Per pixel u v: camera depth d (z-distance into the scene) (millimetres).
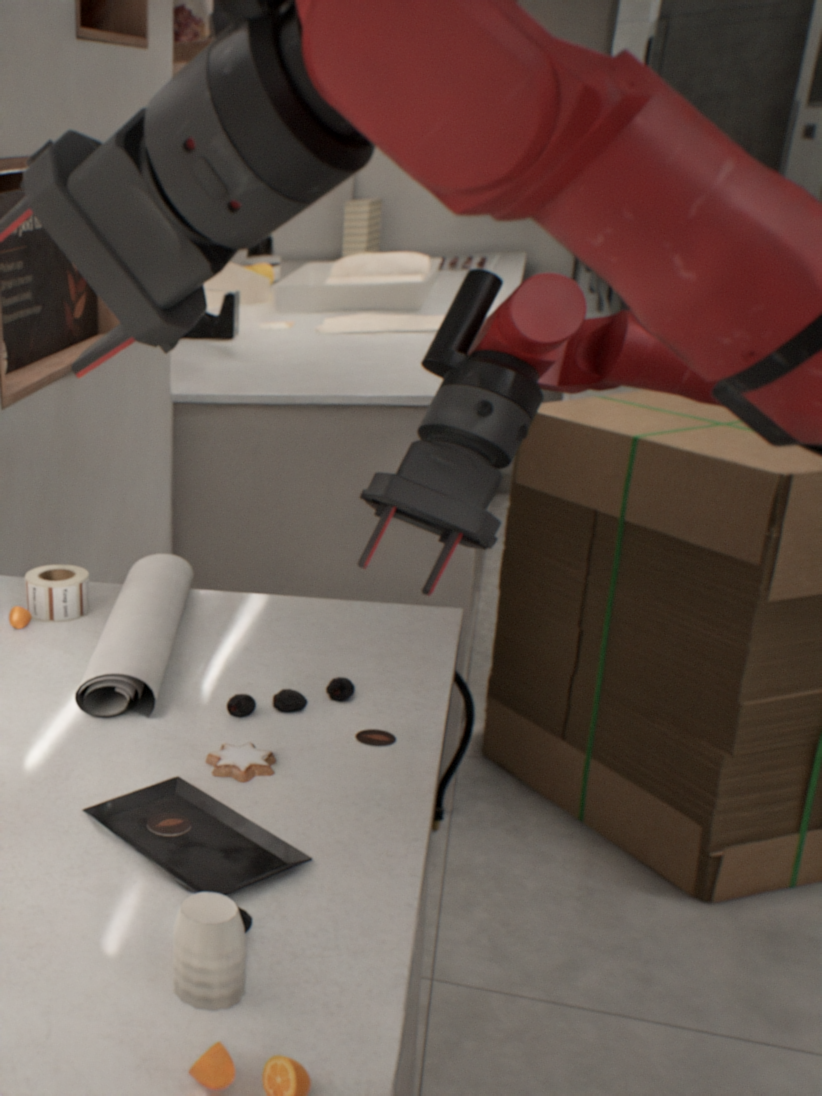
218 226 602
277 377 2697
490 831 2661
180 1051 728
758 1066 1999
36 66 1726
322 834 942
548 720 2732
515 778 2867
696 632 2300
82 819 980
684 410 2537
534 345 1116
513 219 550
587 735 2621
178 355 3044
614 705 2527
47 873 910
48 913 863
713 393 601
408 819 957
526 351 1134
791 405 541
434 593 2578
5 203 1829
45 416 1887
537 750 2778
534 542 2684
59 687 1221
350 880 883
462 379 1144
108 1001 772
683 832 2402
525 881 2484
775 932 2309
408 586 2592
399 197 4785
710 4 6576
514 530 2741
